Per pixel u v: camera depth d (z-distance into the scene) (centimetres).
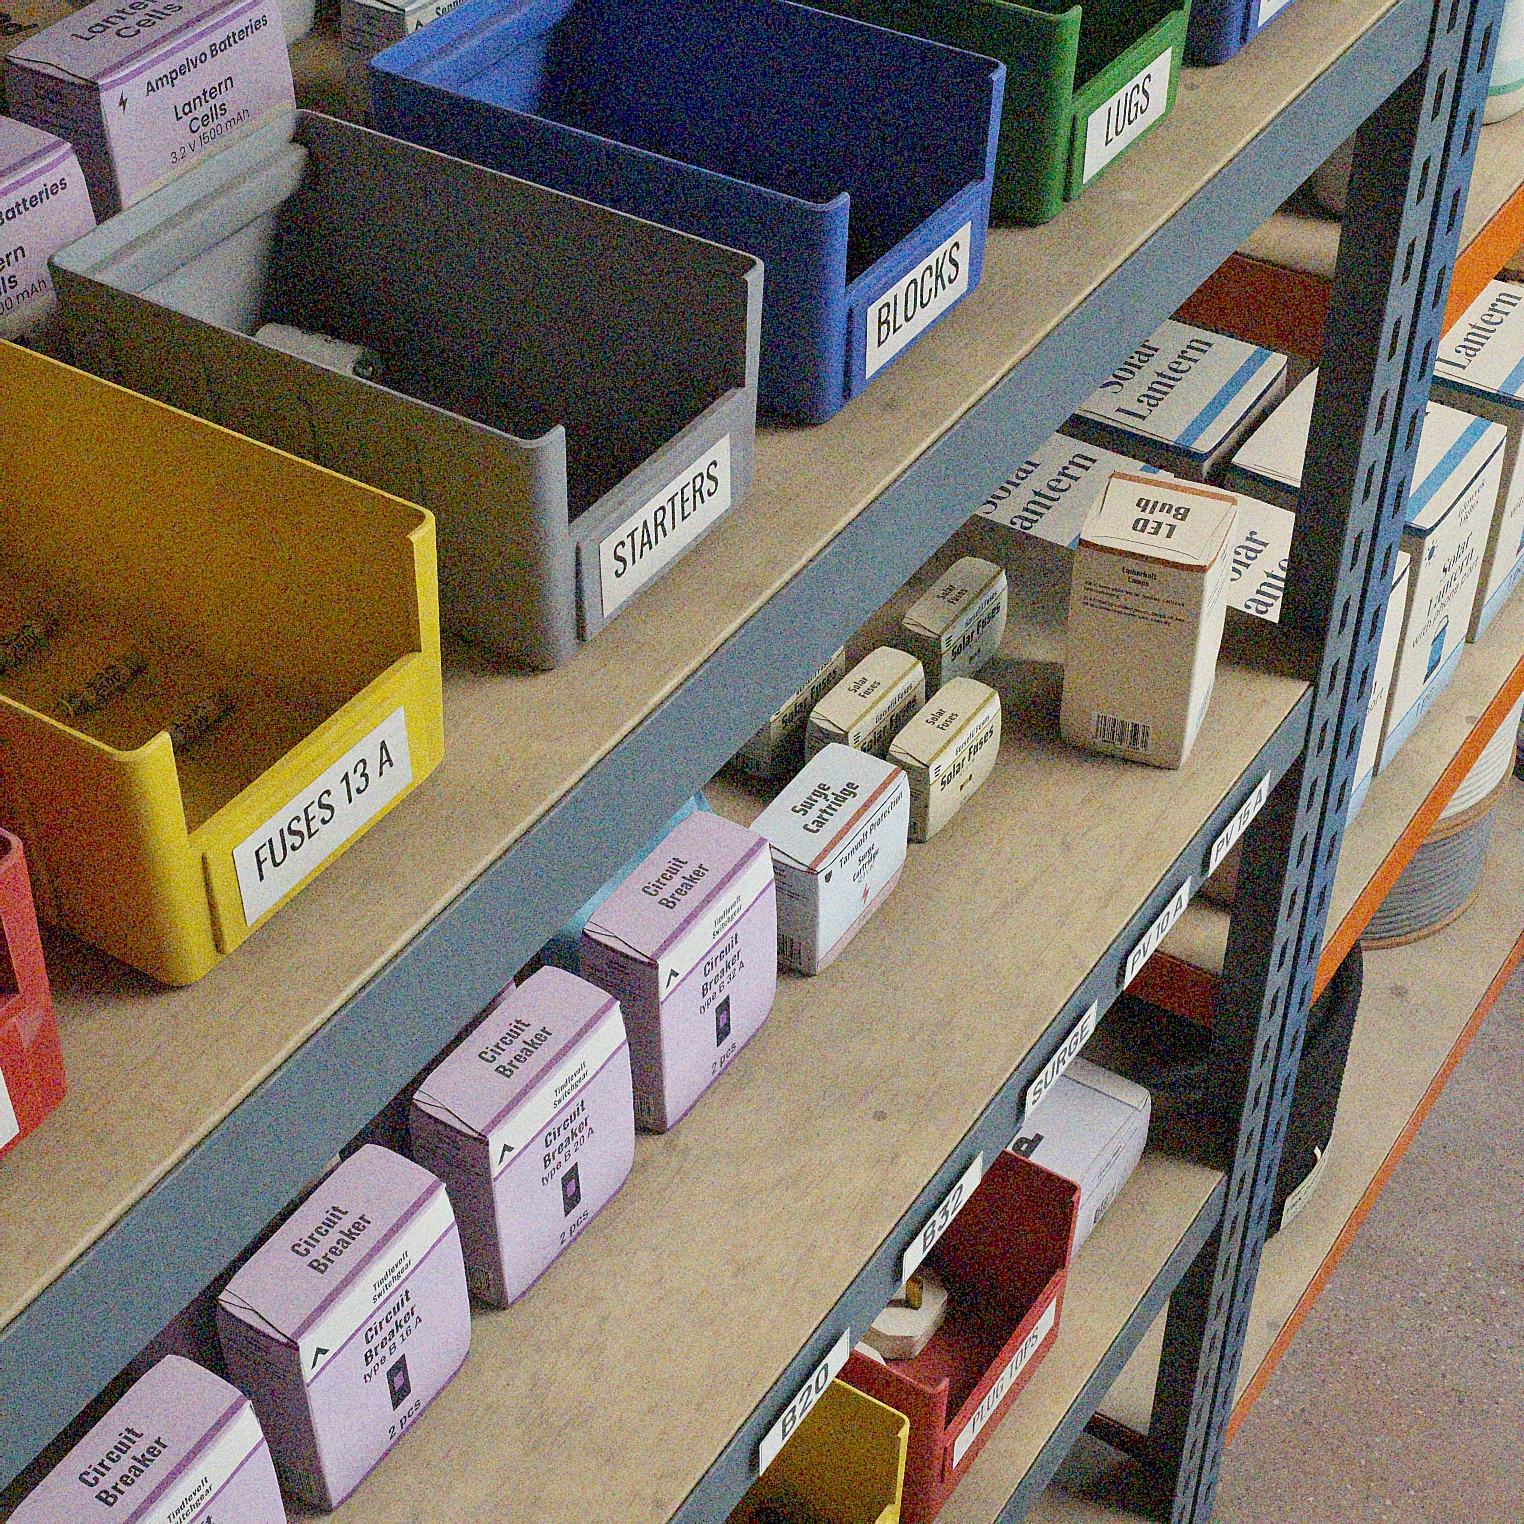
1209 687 119.9
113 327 68.7
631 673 67.5
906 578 77.1
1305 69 92.6
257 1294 84.9
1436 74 103.3
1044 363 80.1
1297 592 125.3
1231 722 121.1
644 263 70.7
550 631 66.4
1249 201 90.7
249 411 67.5
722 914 99.1
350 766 60.5
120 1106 56.5
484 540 65.2
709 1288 96.9
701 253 69.4
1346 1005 181.1
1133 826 115.8
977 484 79.1
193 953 58.3
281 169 74.3
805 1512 129.8
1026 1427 134.4
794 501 73.1
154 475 65.1
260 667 66.9
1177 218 85.3
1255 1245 160.3
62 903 59.3
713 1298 96.6
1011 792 117.5
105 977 59.4
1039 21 79.4
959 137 79.0
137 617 68.6
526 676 67.4
